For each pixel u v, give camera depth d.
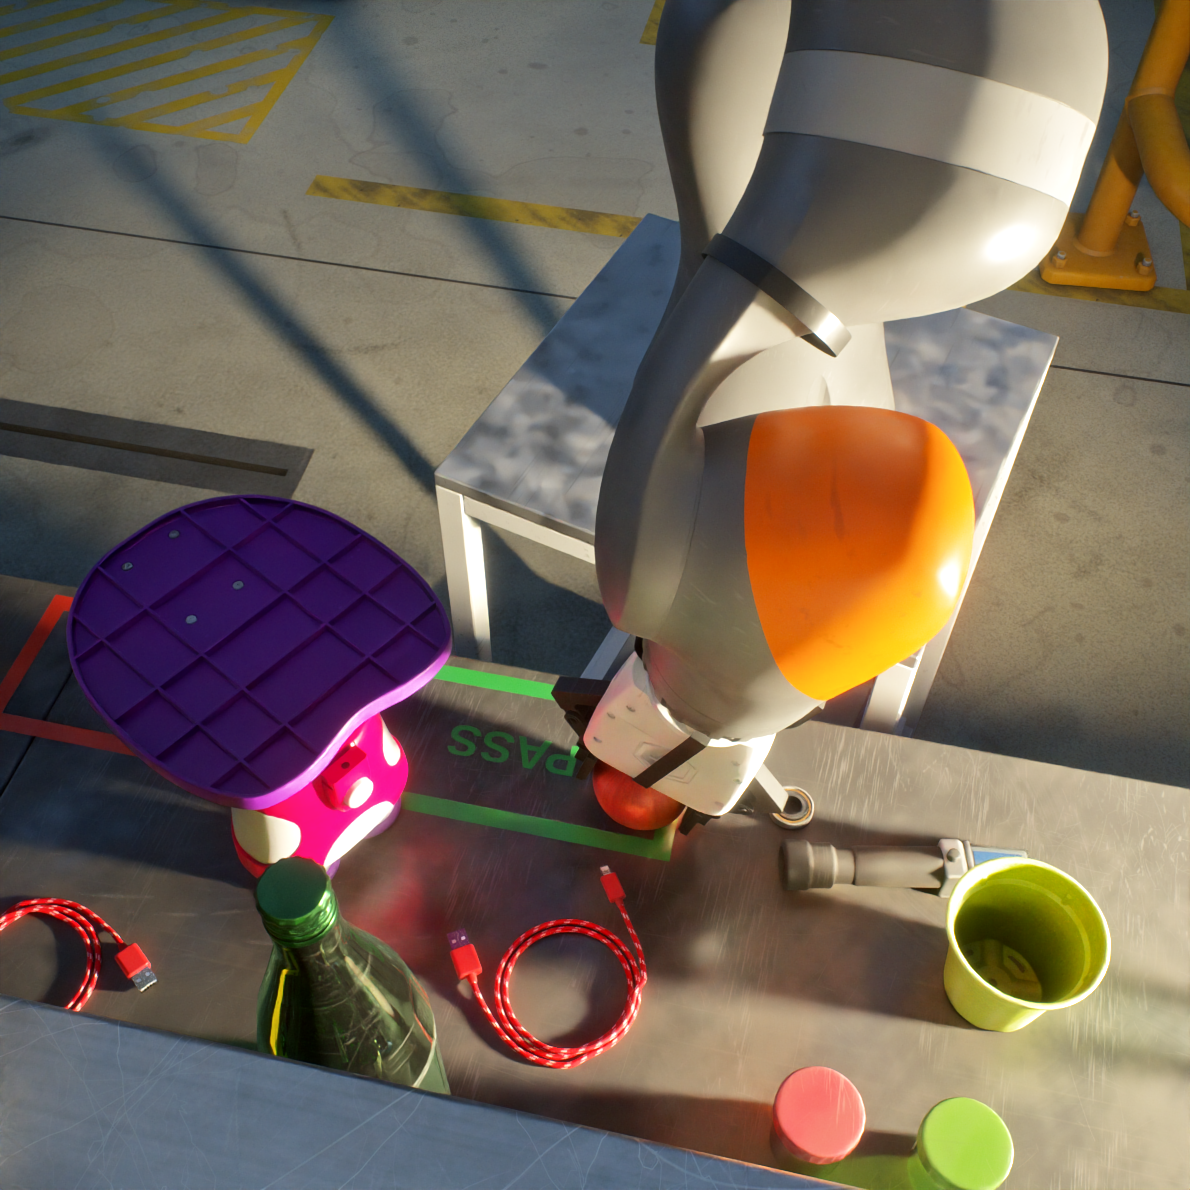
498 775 0.922
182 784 0.675
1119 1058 0.798
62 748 0.934
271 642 0.734
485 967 0.832
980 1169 0.701
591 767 0.849
